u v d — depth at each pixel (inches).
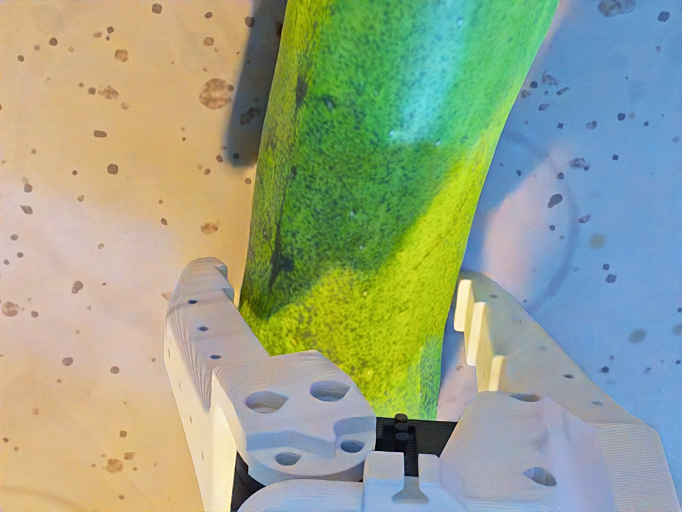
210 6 11.48
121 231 12.12
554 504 8.10
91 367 12.54
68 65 11.65
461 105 10.05
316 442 8.42
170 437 12.76
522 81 10.54
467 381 12.56
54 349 12.49
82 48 11.60
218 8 11.48
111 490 12.95
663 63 11.60
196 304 10.70
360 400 8.74
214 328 10.41
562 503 8.16
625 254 12.15
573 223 12.06
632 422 9.42
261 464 8.36
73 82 11.69
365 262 10.51
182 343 10.28
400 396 11.09
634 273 12.21
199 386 9.77
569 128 11.79
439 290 10.99
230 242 12.14
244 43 11.57
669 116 11.75
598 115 11.75
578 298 12.29
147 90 11.71
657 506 8.61
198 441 9.81
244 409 8.58
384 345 10.82
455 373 12.53
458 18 9.66
